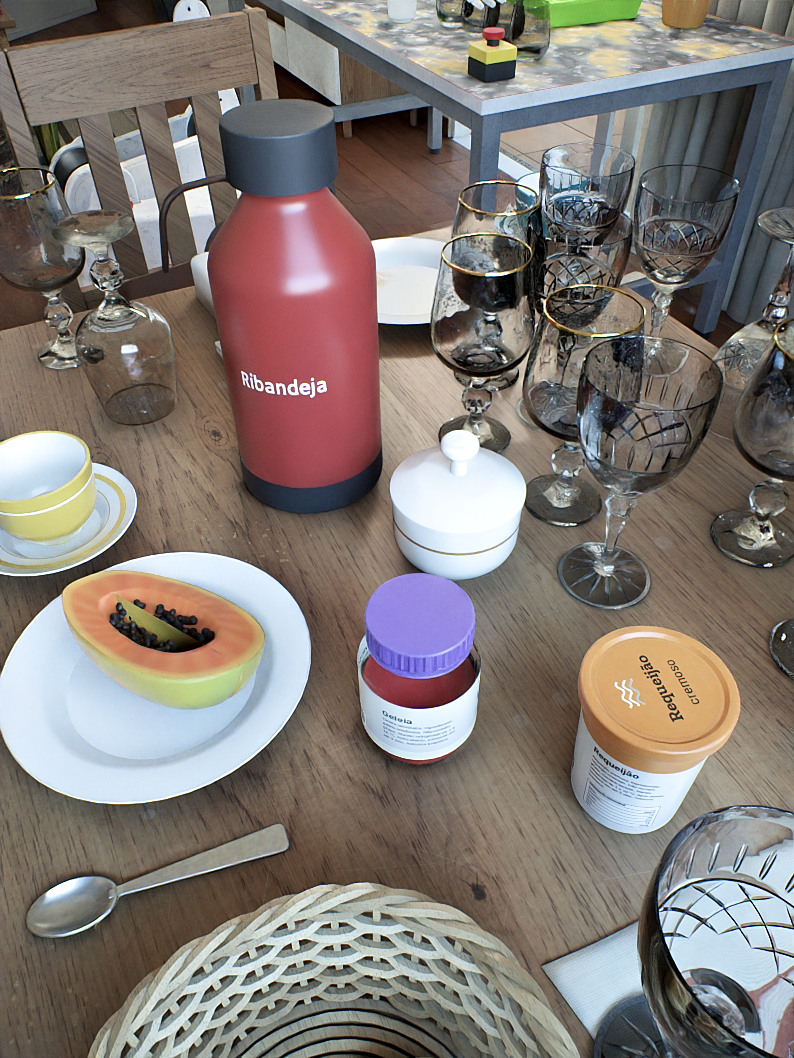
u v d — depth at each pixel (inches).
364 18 77.33
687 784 16.56
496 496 21.37
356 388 22.78
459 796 18.51
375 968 14.77
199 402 29.57
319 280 20.17
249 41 48.47
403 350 31.85
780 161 77.43
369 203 115.04
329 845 17.74
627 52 68.00
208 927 16.56
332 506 24.99
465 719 18.24
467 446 20.90
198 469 26.88
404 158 126.92
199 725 19.71
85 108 45.86
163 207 43.44
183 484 26.35
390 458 27.14
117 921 16.67
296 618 21.30
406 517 21.39
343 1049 14.80
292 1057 14.74
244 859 17.43
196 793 18.66
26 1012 15.50
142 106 47.41
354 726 19.85
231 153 19.08
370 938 16.36
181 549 24.25
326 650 21.51
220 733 19.43
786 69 70.54
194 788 17.84
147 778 18.15
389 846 17.70
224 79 48.80
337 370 21.95
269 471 24.24
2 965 16.10
